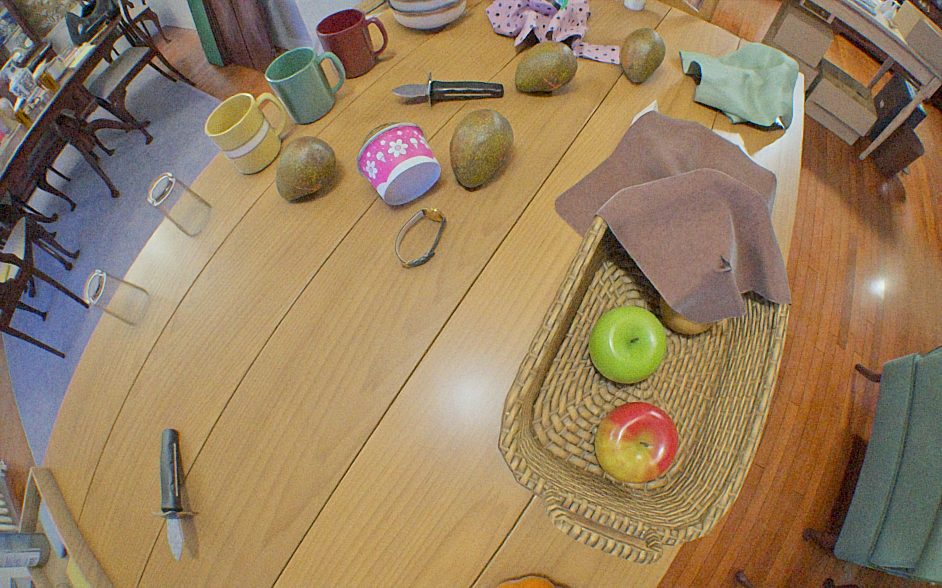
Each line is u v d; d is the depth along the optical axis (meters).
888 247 1.267
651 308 0.387
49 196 1.474
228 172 0.476
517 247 0.421
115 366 0.355
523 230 0.430
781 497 0.909
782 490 0.918
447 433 0.346
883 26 0.860
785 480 0.930
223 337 0.379
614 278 0.401
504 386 0.364
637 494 0.310
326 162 0.411
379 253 0.419
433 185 0.455
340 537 0.301
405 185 0.417
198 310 0.391
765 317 0.323
